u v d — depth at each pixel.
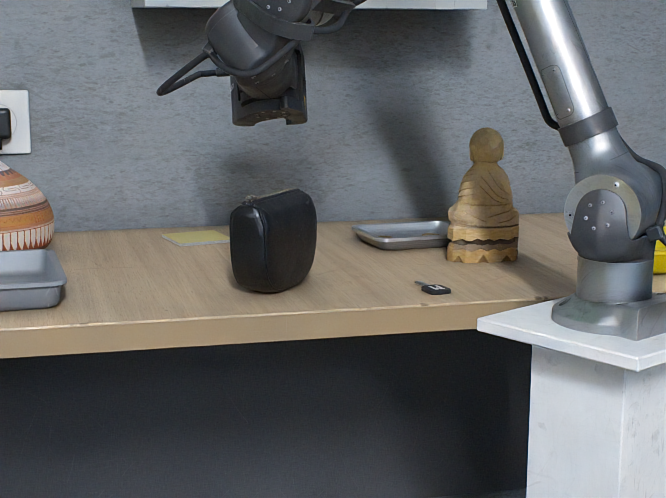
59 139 1.617
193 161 1.668
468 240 1.438
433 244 1.530
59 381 1.631
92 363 1.638
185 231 1.644
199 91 1.652
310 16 1.142
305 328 1.206
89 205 1.643
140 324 1.163
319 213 1.727
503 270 1.403
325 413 1.737
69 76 1.605
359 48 1.697
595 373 1.026
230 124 1.671
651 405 1.037
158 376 1.664
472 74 1.746
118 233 1.626
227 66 1.173
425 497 1.803
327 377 1.728
